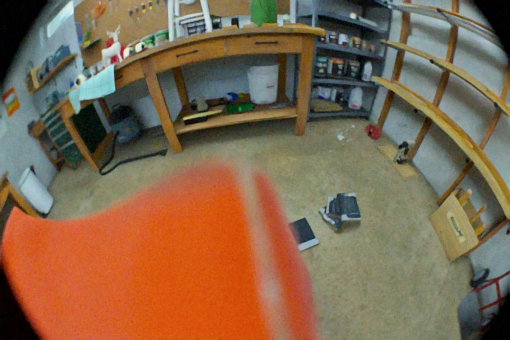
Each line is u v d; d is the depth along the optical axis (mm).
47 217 809
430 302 420
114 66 658
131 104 1496
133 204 175
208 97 1708
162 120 1122
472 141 437
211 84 1604
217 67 1480
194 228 125
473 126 457
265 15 777
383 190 1010
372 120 1685
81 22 481
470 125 484
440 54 525
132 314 80
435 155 900
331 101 1636
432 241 677
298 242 795
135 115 1611
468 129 512
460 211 507
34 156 827
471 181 537
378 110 1538
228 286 96
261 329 79
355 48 1129
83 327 66
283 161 1243
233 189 160
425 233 730
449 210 603
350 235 821
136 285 98
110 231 163
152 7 801
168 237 122
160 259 109
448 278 461
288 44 885
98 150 1282
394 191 995
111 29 773
